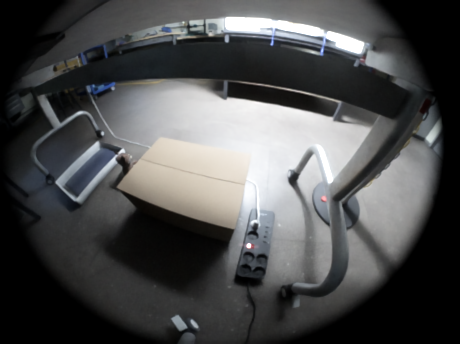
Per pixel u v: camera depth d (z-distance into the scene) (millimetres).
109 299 237
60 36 126
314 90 169
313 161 800
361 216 483
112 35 357
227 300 298
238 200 391
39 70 369
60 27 106
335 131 1081
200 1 177
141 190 405
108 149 826
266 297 297
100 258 355
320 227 485
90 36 256
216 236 442
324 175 359
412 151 861
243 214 563
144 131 1034
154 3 157
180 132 1020
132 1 126
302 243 443
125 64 213
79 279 255
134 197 398
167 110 1305
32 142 930
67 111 1536
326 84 157
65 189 571
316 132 1053
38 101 427
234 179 450
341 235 213
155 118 1189
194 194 405
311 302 251
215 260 415
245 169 482
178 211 361
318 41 821
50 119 530
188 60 189
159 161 505
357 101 153
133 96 1695
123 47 2467
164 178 446
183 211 361
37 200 464
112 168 726
